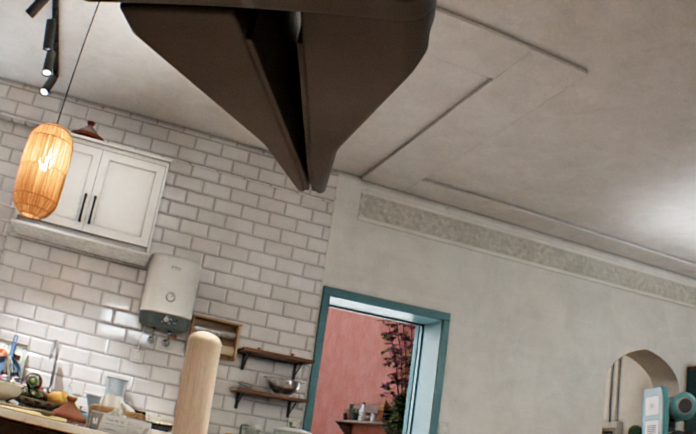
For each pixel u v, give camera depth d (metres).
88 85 4.228
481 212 5.396
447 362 5.007
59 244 4.129
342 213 4.987
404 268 5.068
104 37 3.637
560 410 5.291
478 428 4.966
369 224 5.049
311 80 0.121
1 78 4.243
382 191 5.162
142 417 2.834
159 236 4.427
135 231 4.061
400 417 6.132
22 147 4.293
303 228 4.841
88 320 4.107
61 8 3.382
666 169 4.218
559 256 5.666
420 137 4.293
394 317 5.208
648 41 2.987
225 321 4.339
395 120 4.175
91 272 4.196
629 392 6.564
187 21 0.107
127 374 4.120
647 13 2.795
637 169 4.292
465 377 5.033
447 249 5.253
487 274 5.338
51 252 4.118
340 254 4.899
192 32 0.110
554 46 3.178
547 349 5.386
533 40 3.163
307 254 4.802
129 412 2.822
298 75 0.148
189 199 4.571
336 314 8.762
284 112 0.140
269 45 0.123
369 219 5.055
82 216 3.940
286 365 4.538
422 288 5.083
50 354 3.729
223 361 4.381
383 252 5.035
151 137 4.580
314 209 4.918
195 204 4.579
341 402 7.850
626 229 5.360
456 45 3.271
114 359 4.109
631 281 5.935
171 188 4.541
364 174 5.057
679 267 6.031
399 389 6.548
